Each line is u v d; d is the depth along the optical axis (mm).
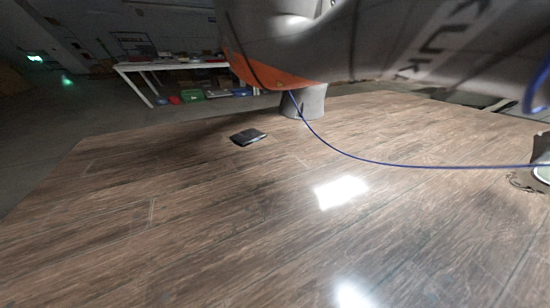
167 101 2858
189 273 209
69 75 5604
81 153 439
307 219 274
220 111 2603
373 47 119
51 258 223
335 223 268
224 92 3266
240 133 515
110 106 2804
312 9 158
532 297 190
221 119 640
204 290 195
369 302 186
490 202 304
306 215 280
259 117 658
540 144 222
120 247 236
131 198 311
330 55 139
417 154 437
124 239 245
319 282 201
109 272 210
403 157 425
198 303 185
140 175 365
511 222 270
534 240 245
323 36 132
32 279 203
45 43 4581
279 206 296
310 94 549
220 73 4036
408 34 102
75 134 1929
